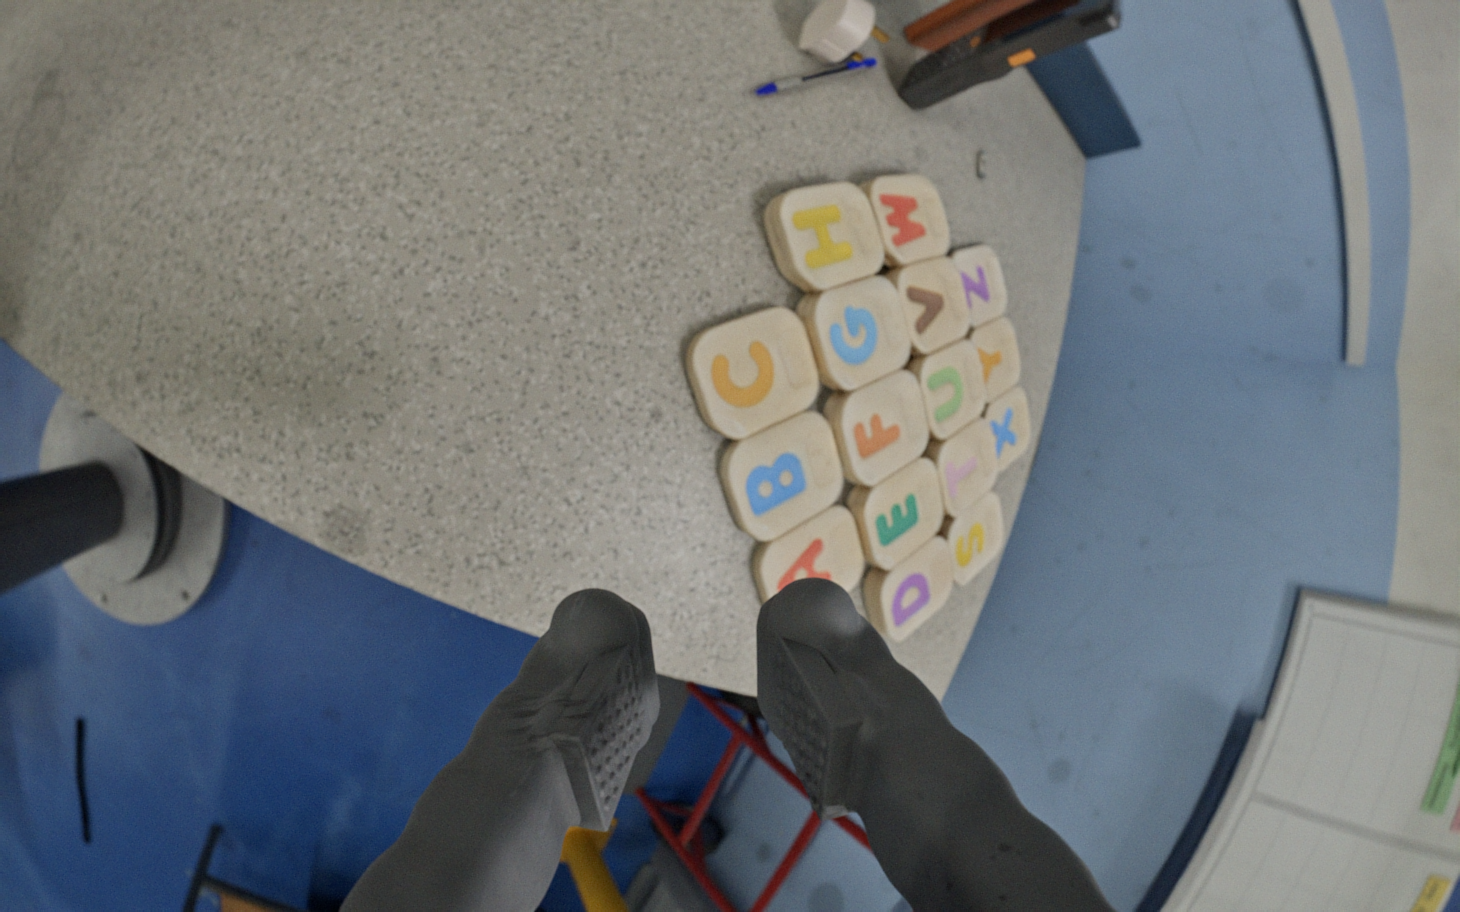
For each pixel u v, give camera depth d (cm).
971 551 41.2
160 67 12.3
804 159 32.1
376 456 22.2
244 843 70.8
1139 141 45.4
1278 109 27.6
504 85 22.8
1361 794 22.3
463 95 21.9
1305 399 53.0
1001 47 25.9
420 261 22.3
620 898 92.0
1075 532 87.5
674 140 27.8
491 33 21.9
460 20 20.9
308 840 80.0
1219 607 57.7
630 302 27.6
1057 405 102.0
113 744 54.2
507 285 24.5
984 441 40.3
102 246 12.9
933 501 37.8
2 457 39.6
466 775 6.3
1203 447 69.8
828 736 7.3
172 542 63.5
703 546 31.0
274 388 19.4
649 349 28.4
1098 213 62.6
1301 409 53.4
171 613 64.0
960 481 39.1
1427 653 21.1
